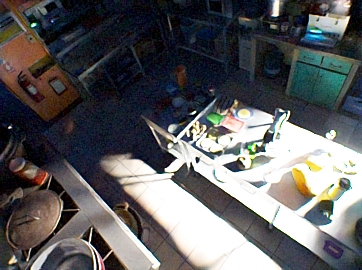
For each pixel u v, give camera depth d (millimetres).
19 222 2272
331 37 2732
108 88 4716
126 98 4410
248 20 3373
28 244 2126
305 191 1792
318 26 2756
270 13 2975
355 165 1892
